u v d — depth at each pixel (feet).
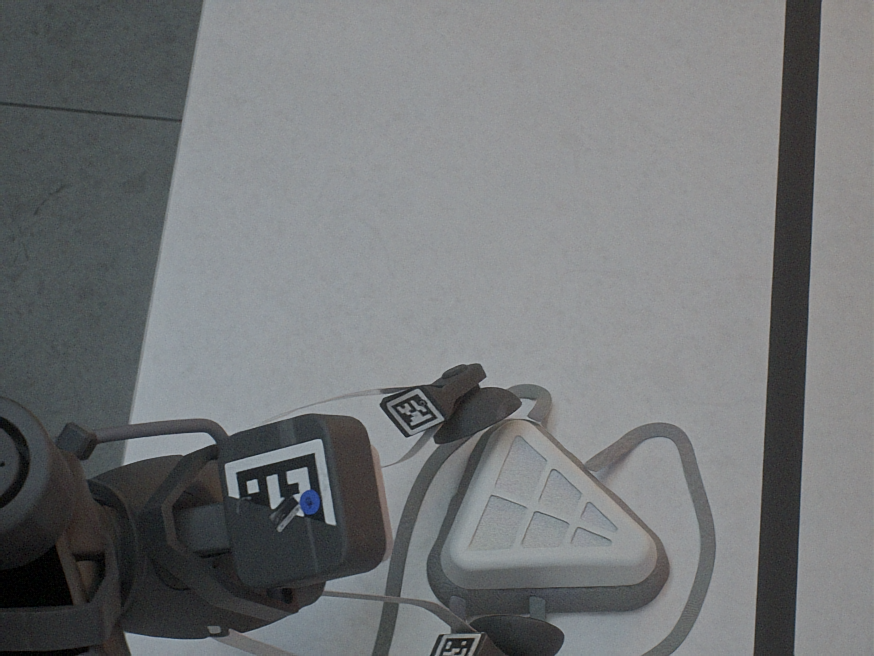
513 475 2.833
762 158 3.145
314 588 2.479
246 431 2.249
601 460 2.920
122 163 5.714
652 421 2.995
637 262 3.086
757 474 2.963
